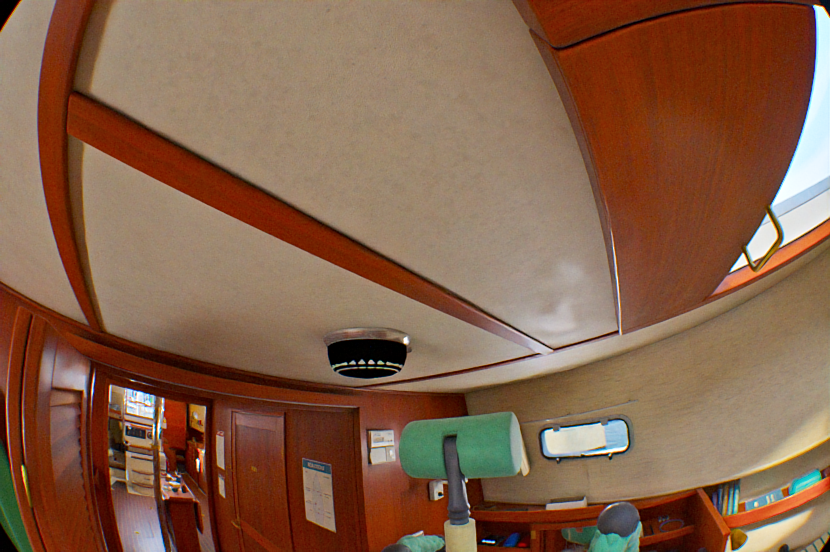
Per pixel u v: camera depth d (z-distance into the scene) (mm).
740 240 173
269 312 322
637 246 178
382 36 86
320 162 141
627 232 161
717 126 78
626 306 306
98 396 1152
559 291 321
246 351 498
